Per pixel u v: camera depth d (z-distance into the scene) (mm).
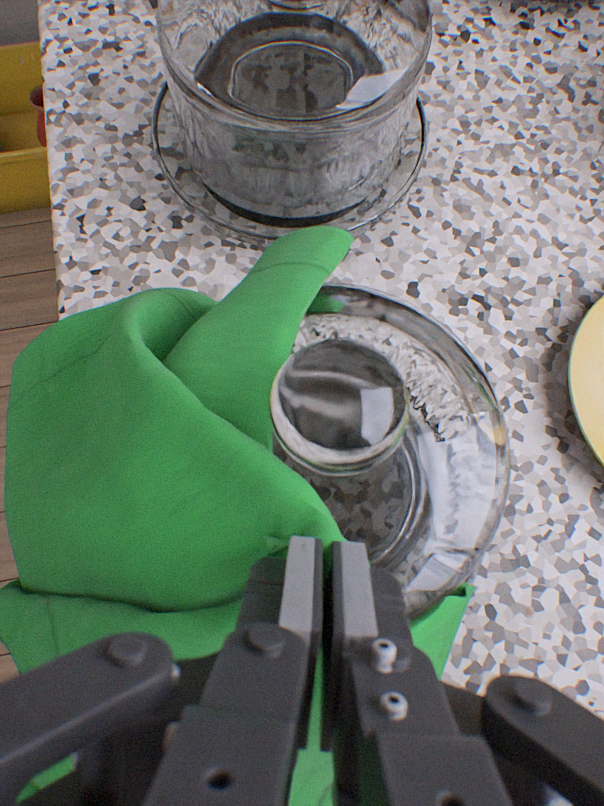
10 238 1312
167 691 85
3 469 1149
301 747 103
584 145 303
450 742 69
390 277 274
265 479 140
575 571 235
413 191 290
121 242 276
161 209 282
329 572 126
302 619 101
